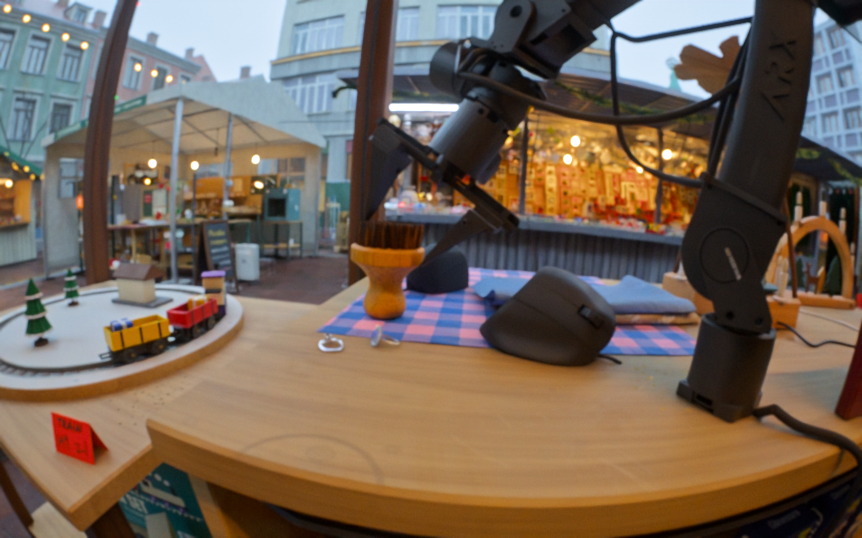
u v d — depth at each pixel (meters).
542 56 0.279
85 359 0.344
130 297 0.598
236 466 0.146
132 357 0.367
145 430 0.272
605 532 0.130
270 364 0.248
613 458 0.155
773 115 0.137
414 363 0.272
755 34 0.129
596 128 4.203
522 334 0.292
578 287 0.279
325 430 0.177
